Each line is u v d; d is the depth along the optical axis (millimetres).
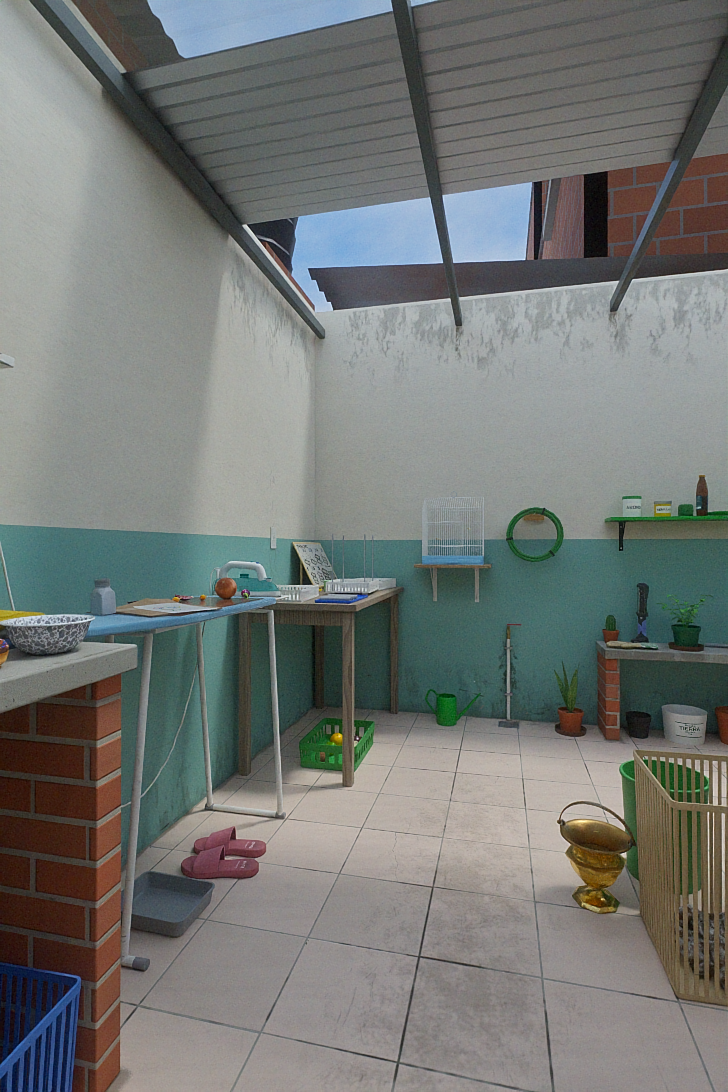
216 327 2413
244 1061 1123
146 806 1935
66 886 1048
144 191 1925
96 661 990
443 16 1527
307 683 3551
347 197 2304
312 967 1376
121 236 1808
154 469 1980
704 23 1559
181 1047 1155
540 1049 1151
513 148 2045
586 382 3299
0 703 799
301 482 3445
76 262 1616
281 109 1862
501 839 1984
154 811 1979
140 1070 1104
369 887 1702
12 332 1404
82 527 1639
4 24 1381
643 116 1884
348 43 1602
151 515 1963
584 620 3295
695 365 3162
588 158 2078
